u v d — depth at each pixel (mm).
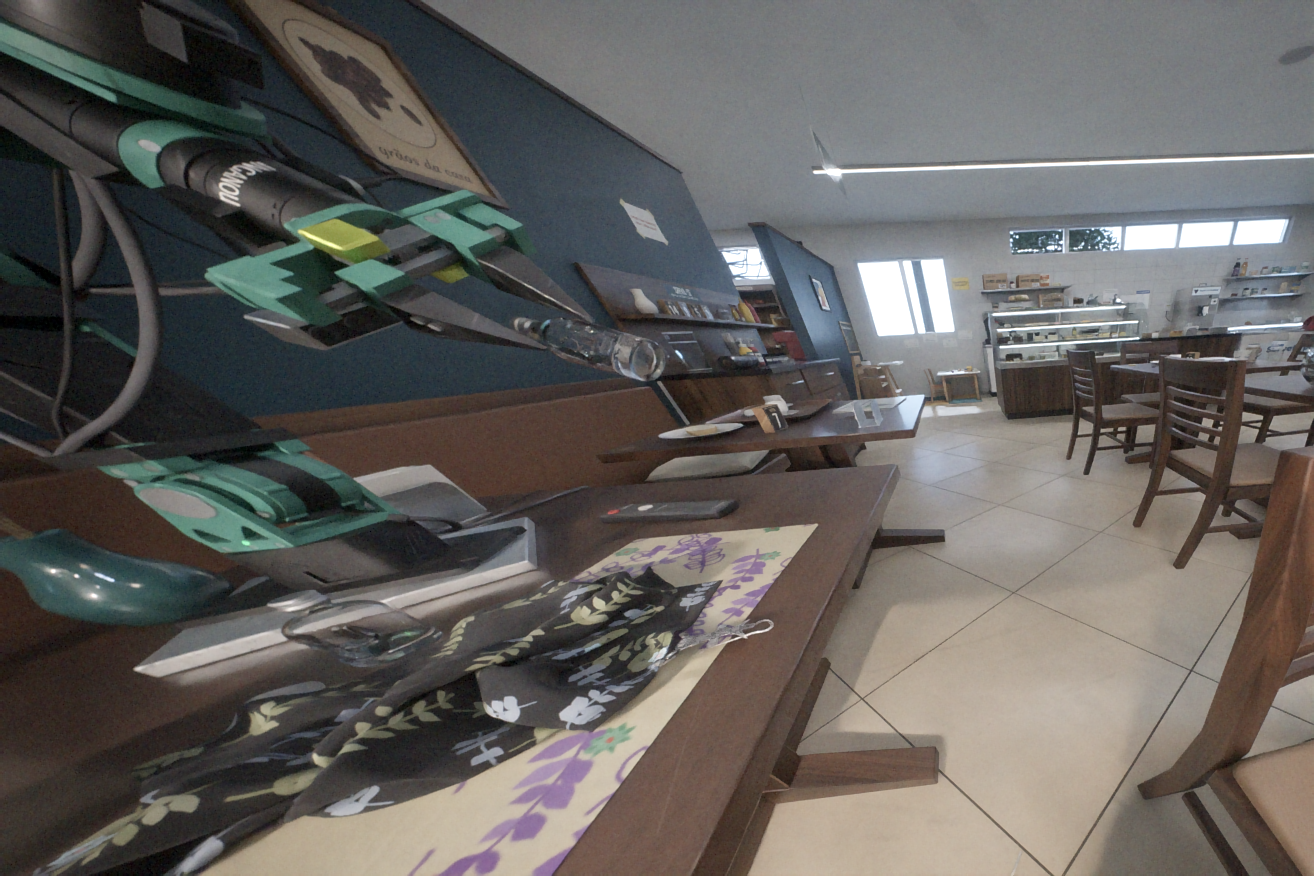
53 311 253
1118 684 957
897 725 889
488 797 196
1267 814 373
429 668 230
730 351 2338
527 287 281
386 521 388
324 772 181
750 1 1671
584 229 1520
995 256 5140
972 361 5994
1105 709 896
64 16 167
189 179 201
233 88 202
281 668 295
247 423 322
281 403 776
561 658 263
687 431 1017
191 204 202
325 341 290
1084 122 2797
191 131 199
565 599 325
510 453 1054
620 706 234
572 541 478
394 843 179
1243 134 3124
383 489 493
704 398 1816
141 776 213
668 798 191
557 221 1416
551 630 271
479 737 221
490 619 308
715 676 262
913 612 1261
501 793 197
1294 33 2059
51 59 170
